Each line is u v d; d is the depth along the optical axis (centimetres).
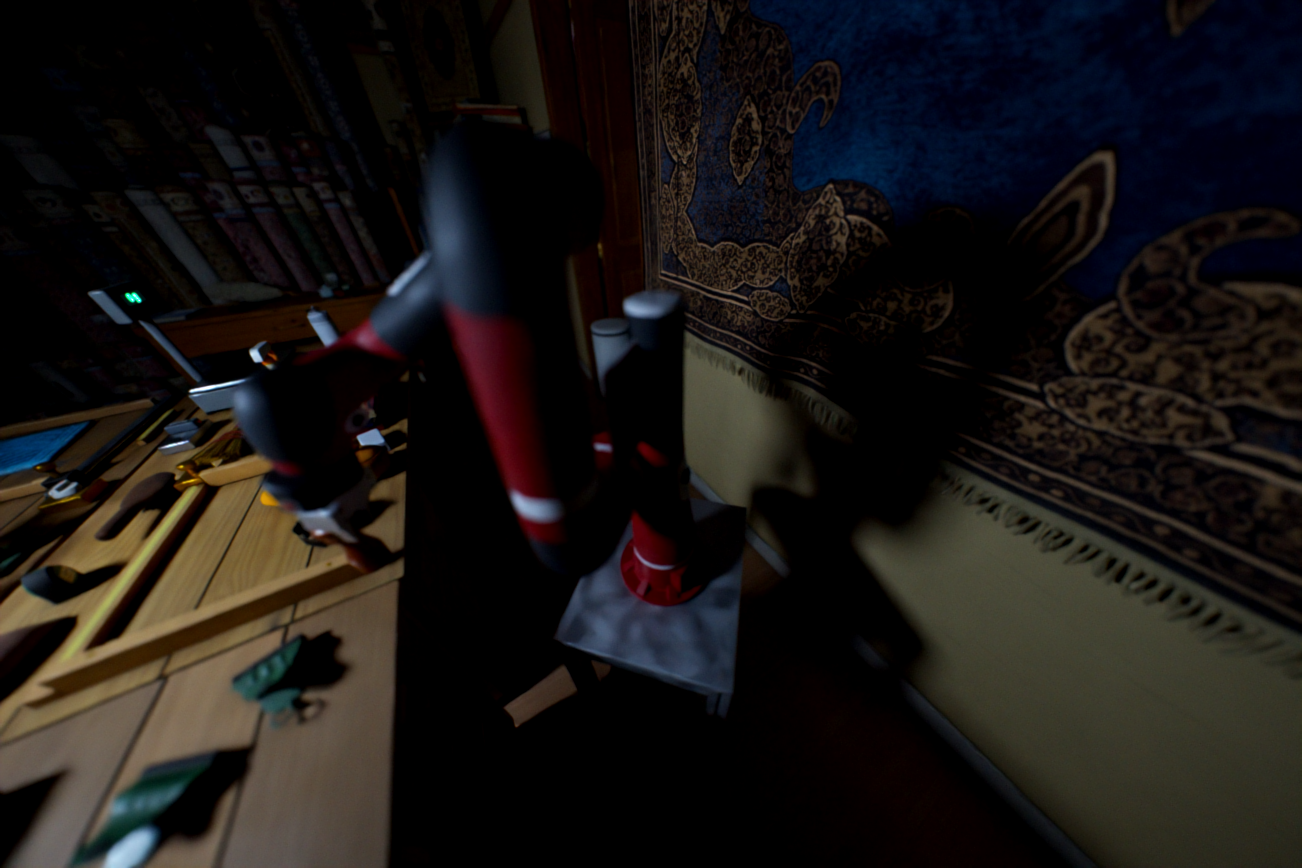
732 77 88.7
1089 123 46.2
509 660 127.5
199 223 207.2
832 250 79.2
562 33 182.3
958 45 53.7
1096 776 73.9
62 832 38.4
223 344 207.3
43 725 49.7
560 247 26.2
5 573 73.0
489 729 99.9
